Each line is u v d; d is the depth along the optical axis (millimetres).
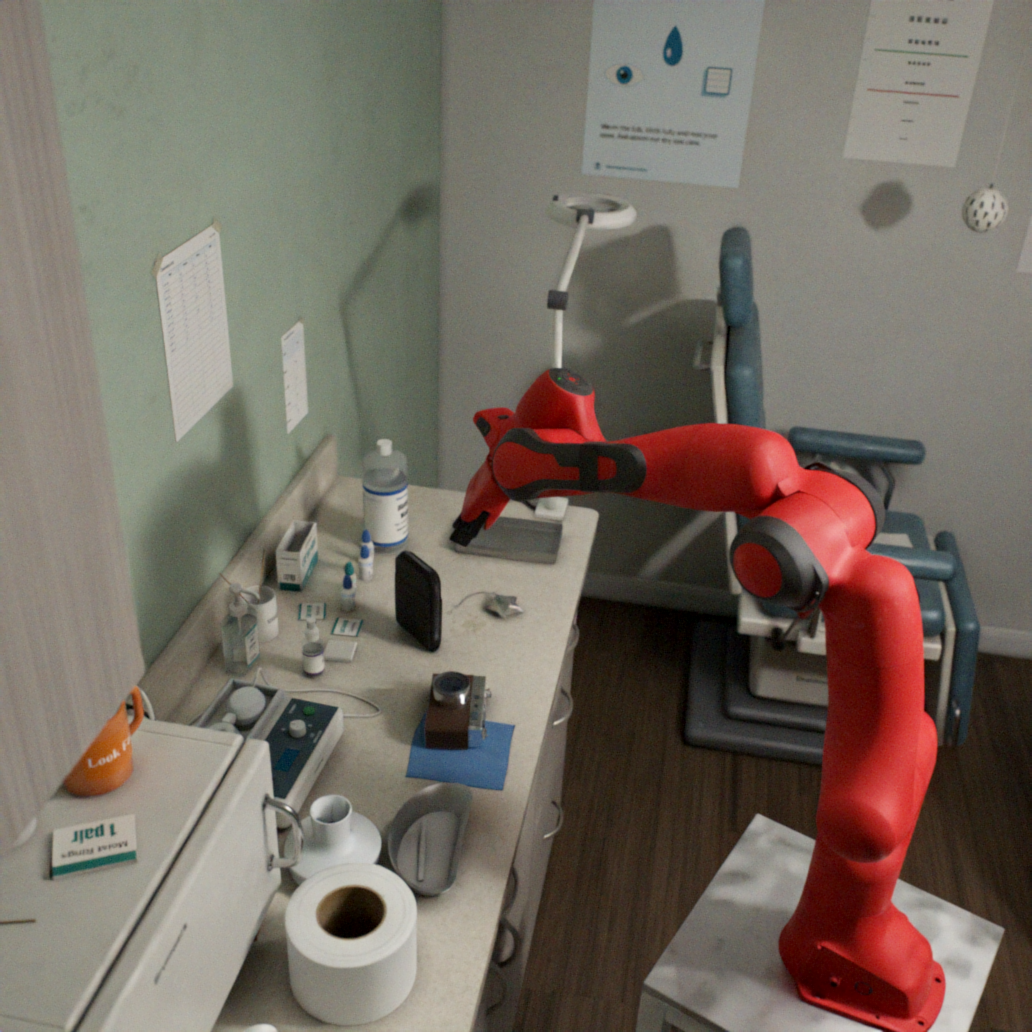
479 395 3439
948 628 2822
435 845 1575
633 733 3149
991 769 3089
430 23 2826
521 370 3373
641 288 3183
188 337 1715
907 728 1324
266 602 1981
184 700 1819
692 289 3158
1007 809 2960
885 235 2992
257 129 1870
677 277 3149
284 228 2045
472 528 1749
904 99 2821
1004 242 2947
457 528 1808
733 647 3347
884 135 2870
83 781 1208
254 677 1736
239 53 1765
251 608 1918
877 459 3164
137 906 1103
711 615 3655
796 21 2780
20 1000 1009
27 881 1122
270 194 1960
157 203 1569
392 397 2934
